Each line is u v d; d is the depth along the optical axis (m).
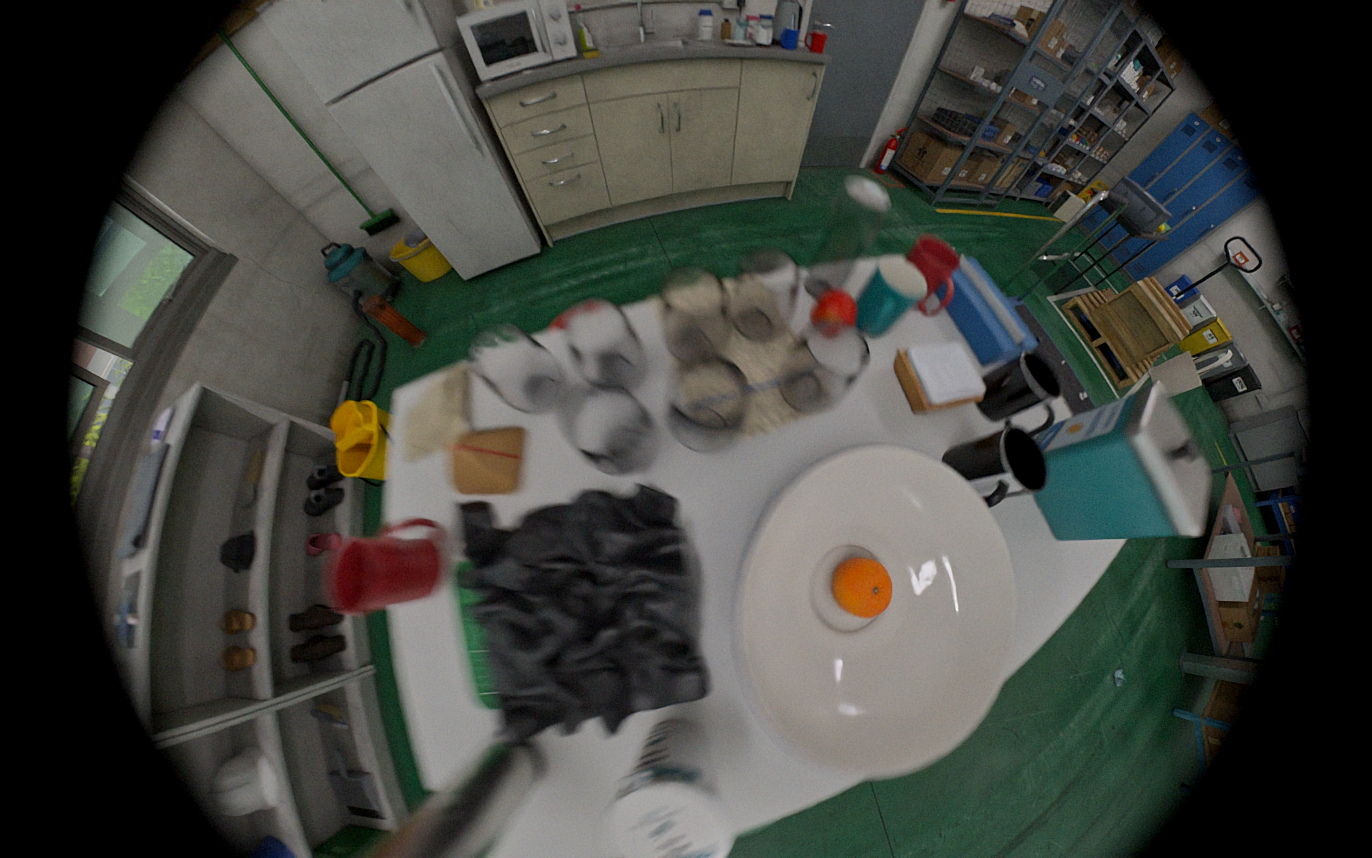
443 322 1.382
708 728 0.225
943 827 0.513
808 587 0.261
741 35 0.916
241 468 0.632
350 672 0.652
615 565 0.252
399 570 0.219
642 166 1.310
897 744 0.157
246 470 0.607
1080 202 1.841
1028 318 1.145
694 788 0.138
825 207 1.725
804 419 0.345
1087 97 0.995
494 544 0.276
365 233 1.294
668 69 0.897
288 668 0.565
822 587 0.268
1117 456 0.181
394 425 0.350
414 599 0.238
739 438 0.333
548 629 0.225
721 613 0.269
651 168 1.335
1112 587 0.769
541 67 0.786
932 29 0.959
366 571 0.227
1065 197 1.921
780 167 1.500
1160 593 0.698
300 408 0.975
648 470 0.324
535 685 0.212
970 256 1.601
